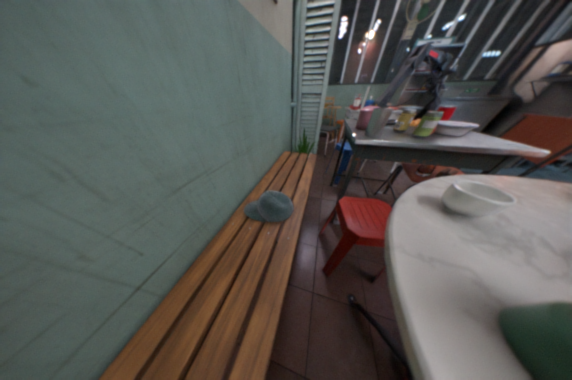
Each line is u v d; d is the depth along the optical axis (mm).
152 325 325
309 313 659
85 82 196
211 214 497
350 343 579
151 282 334
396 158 663
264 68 683
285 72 983
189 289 385
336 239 995
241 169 641
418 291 140
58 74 176
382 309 669
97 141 216
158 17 260
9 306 171
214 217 516
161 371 270
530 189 287
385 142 599
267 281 399
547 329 94
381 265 841
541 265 161
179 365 276
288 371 521
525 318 106
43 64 166
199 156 404
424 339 113
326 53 1281
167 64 287
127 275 285
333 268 723
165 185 326
